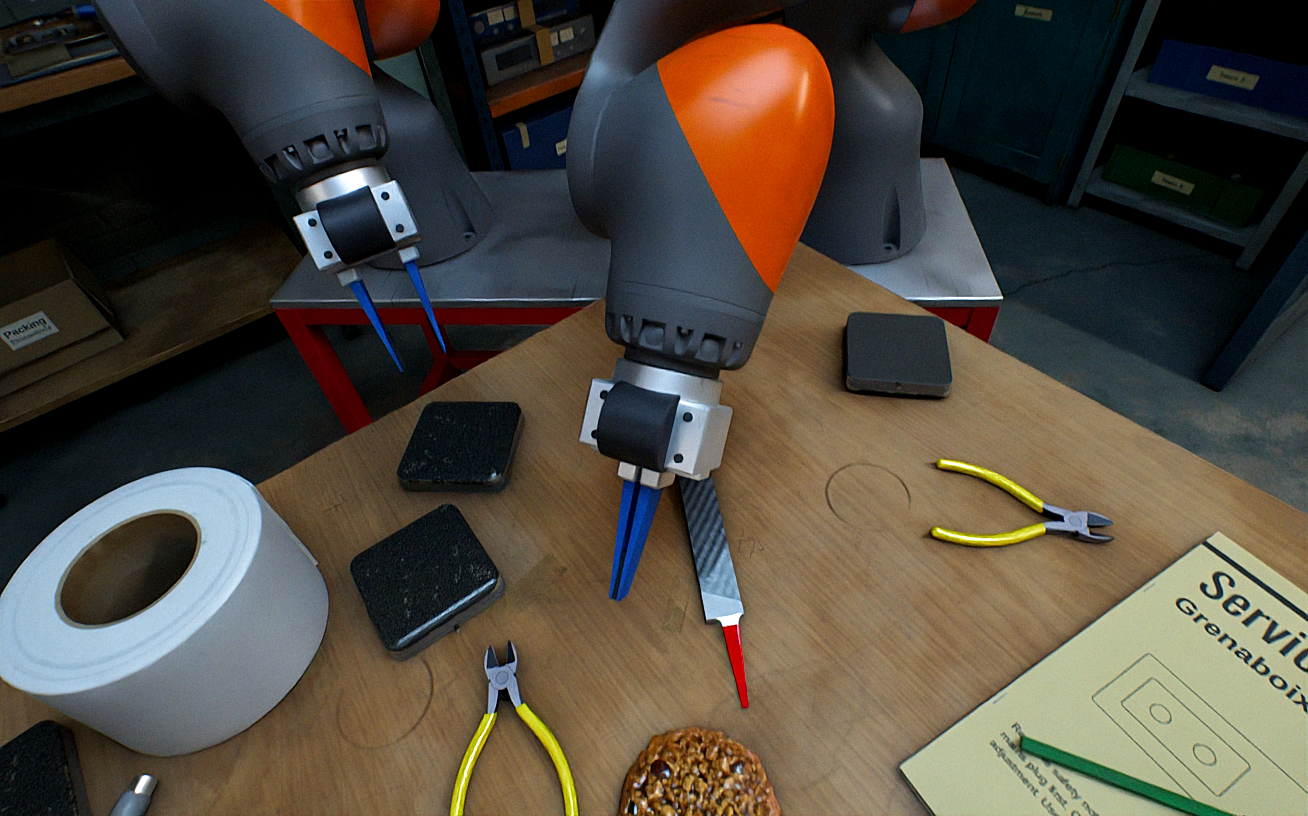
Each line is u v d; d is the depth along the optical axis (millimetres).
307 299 1028
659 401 392
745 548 504
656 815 377
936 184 1104
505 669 446
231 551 412
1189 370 1648
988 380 602
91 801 417
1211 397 1583
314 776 417
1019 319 1831
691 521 515
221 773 423
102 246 2002
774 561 494
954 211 1044
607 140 395
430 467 561
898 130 874
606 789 398
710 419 400
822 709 419
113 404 1906
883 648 442
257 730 439
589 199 417
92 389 1679
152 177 1990
